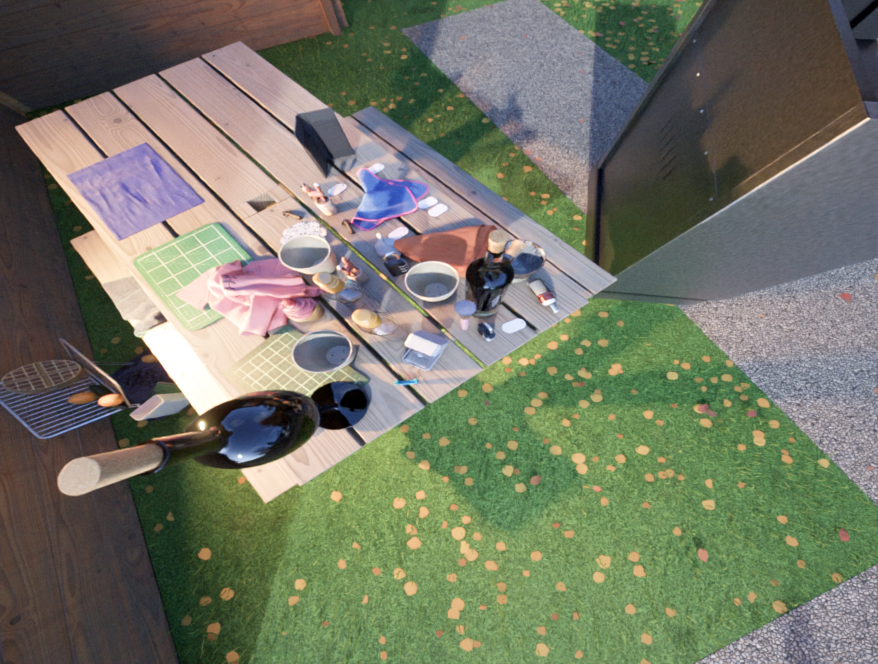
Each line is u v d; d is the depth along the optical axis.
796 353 1.176
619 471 1.059
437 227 0.543
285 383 0.456
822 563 0.961
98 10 1.464
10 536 0.786
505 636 0.921
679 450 1.076
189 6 1.564
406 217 0.551
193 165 0.604
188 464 1.099
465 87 1.698
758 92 0.569
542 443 1.094
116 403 0.908
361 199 0.568
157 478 1.086
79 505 0.934
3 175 1.370
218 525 1.034
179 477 1.085
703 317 1.231
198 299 0.502
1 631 0.694
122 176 0.598
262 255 0.532
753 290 0.997
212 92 0.672
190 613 0.957
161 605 0.960
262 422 0.237
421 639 0.923
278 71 0.689
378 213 0.552
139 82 0.688
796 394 1.127
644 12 1.875
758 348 1.185
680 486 1.039
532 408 1.134
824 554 0.968
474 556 0.988
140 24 1.559
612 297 1.241
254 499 1.057
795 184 0.497
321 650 0.920
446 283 0.493
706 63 0.741
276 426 0.242
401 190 0.549
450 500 1.042
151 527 1.037
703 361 1.175
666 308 1.249
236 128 0.635
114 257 0.884
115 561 0.929
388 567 0.980
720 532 0.994
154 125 0.642
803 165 0.456
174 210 0.568
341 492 1.058
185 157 0.611
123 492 1.050
